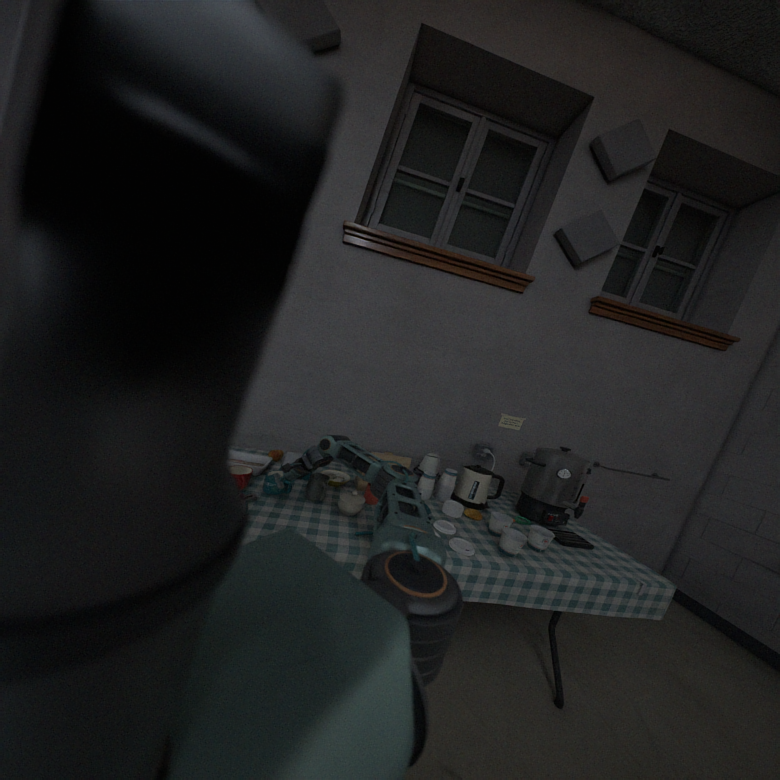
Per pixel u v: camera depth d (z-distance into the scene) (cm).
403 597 24.2
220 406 5.6
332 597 19.2
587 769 84.4
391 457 131.5
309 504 96.6
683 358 176.7
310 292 142.3
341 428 153.8
